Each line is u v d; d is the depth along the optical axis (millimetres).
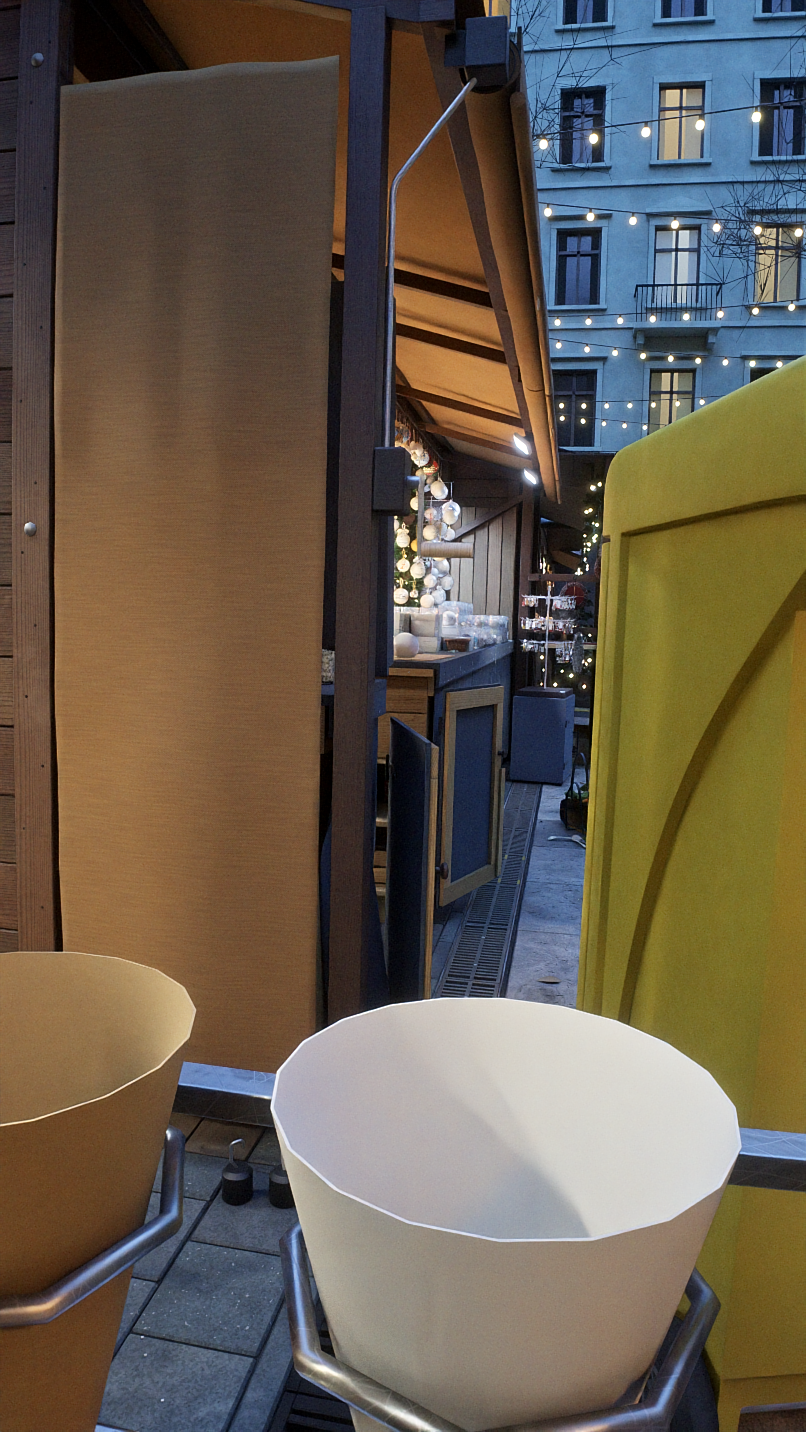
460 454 6914
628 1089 180
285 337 1532
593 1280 121
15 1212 147
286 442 1547
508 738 6877
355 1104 182
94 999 212
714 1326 993
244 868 1627
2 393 1673
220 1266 1425
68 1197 152
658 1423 127
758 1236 951
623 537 1315
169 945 1655
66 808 1693
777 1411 1157
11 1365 157
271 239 1519
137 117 1537
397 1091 189
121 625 1625
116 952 1684
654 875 1214
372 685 1613
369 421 1532
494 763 3325
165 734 1619
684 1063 170
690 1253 132
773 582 880
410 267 2966
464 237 2522
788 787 892
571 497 8605
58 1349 162
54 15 1577
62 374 1609
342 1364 136
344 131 2088
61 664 1662
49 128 1598
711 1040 1038
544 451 4716
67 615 1653
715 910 1039
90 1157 152
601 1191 180
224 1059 1651
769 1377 1010
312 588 1559
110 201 1564
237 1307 1337
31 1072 210
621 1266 122
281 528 1562
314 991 1635
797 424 804
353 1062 184
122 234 1566
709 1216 132
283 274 1520
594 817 1420
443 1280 122
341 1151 177
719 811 1036
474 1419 130
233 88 1496
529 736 5867
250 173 1510
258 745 1603
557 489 5982
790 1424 1136
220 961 1636
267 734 1601
